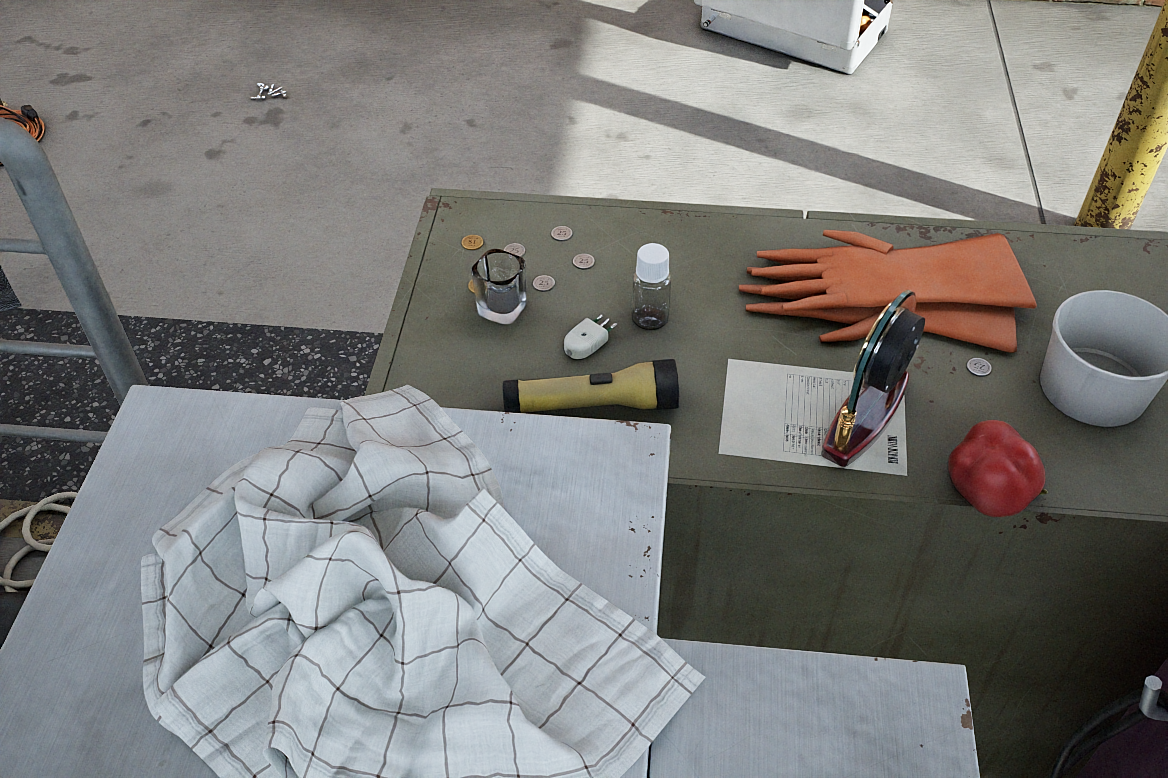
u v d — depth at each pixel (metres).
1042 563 1.104
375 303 2.475
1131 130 2.332
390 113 2.945
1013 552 1.095
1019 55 3.104
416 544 0.680
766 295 1.231
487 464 0.745
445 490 0.716
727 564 1.161
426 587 0.628
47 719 0.631
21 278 2.536
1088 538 1.066
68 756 0.616
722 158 2.809
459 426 0.769
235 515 0.699
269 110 2.957
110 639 0.664
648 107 2.955
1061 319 1.127
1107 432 1.106
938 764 0.616
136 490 0.735
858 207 2.680
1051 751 1.394
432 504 0.717
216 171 2.788
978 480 0.997
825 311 1.205
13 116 2.935
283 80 3.049
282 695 0.587
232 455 0.754
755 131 2.882
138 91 3.019
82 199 2.720
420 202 2.704
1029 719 1.340
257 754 0.613
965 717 0.634
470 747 0.605
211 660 0.631
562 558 0.699
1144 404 1.090
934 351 1.180
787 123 2.904
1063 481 1.067
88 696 0.640
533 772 0.594
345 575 0.644
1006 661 1.247
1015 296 1.198
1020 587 1.138
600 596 0.679
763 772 0.614
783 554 1.137
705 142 2.853
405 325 1.210
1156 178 2.745
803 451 1.093
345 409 0.767
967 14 3.247
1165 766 0.968
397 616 0.622
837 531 1.099
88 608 0.678
